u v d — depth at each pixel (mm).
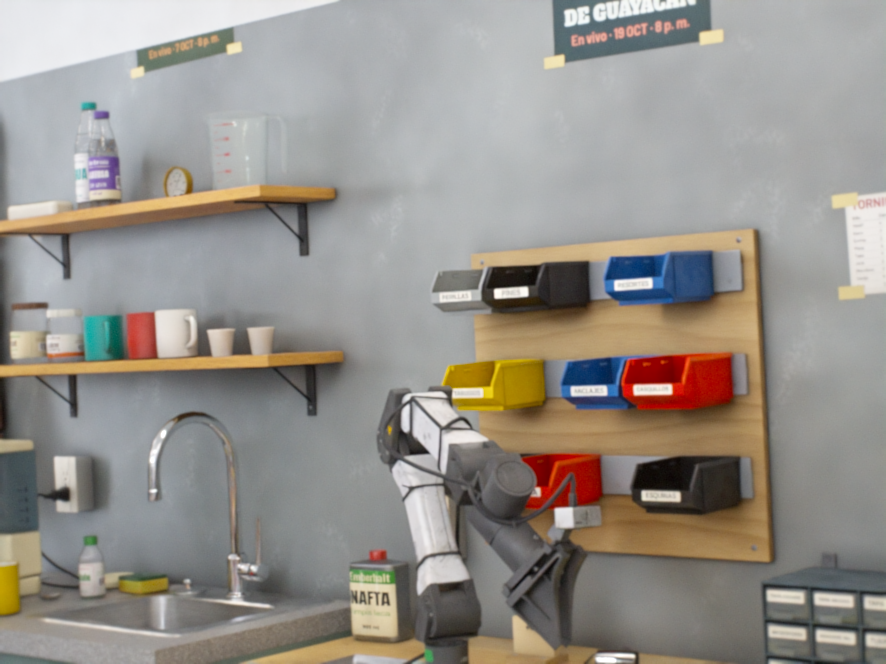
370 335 3009
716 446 2515
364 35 2997
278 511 3183
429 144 2902
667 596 2602
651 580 2621
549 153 2729
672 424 2566
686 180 2557
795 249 2436
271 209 3052
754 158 2477
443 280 2717
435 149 2893
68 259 3593
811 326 2423
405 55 2933
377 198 2988
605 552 2678
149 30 3394
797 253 2434
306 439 3127
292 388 3148
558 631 2088
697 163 2543
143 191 3423
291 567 3164
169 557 3402
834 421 2403
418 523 2364
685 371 2387
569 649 2695
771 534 2468
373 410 3010
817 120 2407
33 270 3684
